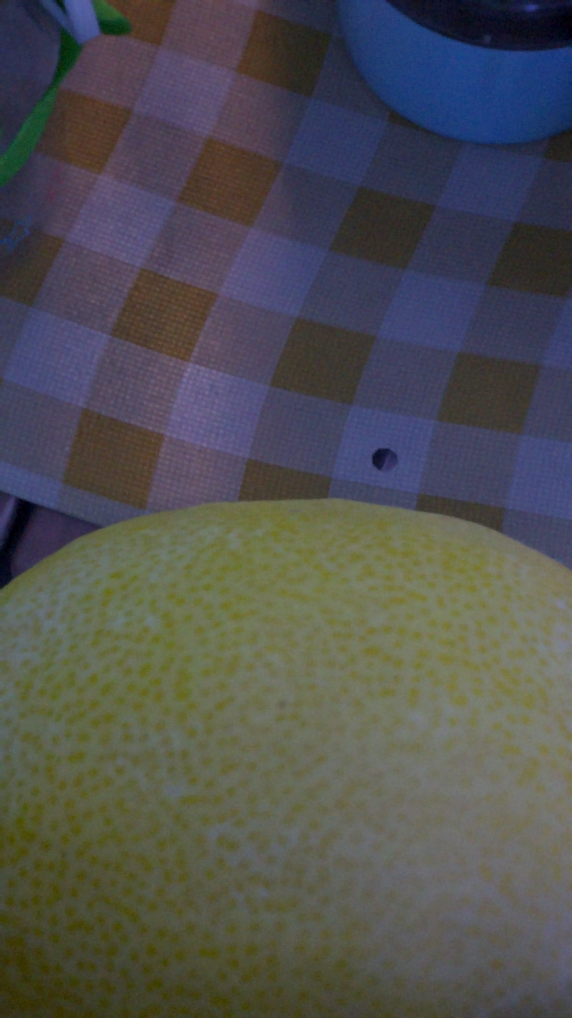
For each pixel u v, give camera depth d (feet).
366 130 1.790
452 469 1.678
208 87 1.801
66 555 0.582
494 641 0.539
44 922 0.522
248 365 1.706
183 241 1.746
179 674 0.530
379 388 1.702
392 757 0.514
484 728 0.522
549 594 0.558
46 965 0.522
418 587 0.546
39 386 1.693
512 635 0.542
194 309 1.723
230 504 0.593
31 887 0.523
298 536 0.561
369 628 0.534
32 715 0.538
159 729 0.523
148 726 0.525
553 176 1.780
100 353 1.706
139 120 1.787
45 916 0.522
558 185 1.777
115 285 1.729
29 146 1.470
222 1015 0.508
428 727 0.519
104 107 1.790
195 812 0.513
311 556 0.554
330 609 0.538
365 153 1.782
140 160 1.773
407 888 0.506
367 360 1.711
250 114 1.792
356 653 0.530
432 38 1.671
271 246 1.747
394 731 0.518
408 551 0.556
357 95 1.802
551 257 1.752
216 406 1.692
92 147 1.776
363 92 1.804
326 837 0.508
